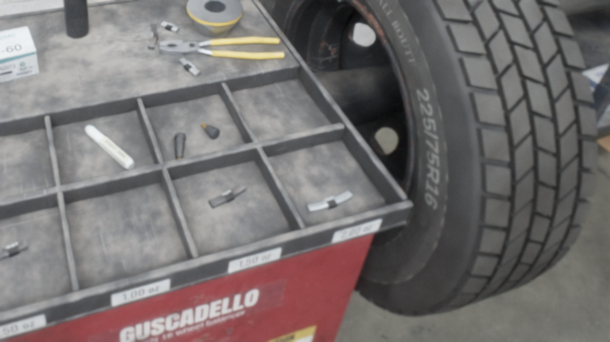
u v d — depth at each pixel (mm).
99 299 658
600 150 2079
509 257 783
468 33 754
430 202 819
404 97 875
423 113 809
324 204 797
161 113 943
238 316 871
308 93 996
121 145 882
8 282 695
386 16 861
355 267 903
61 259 722
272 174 809
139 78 960
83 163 851
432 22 776
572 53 781
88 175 833
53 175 821
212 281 792
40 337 736
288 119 942
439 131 782
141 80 956
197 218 779
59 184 781
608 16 2410
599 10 2446
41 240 743
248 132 876
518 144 741
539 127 746
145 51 1021
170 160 861
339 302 954
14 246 726
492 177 732
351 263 891
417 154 844
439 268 828
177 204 762
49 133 858
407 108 871
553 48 772
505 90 739
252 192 818
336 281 909
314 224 778
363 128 1260
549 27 790
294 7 1186
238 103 969
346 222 741
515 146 741
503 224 750
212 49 1033
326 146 896
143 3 1149
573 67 783
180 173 827
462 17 762
